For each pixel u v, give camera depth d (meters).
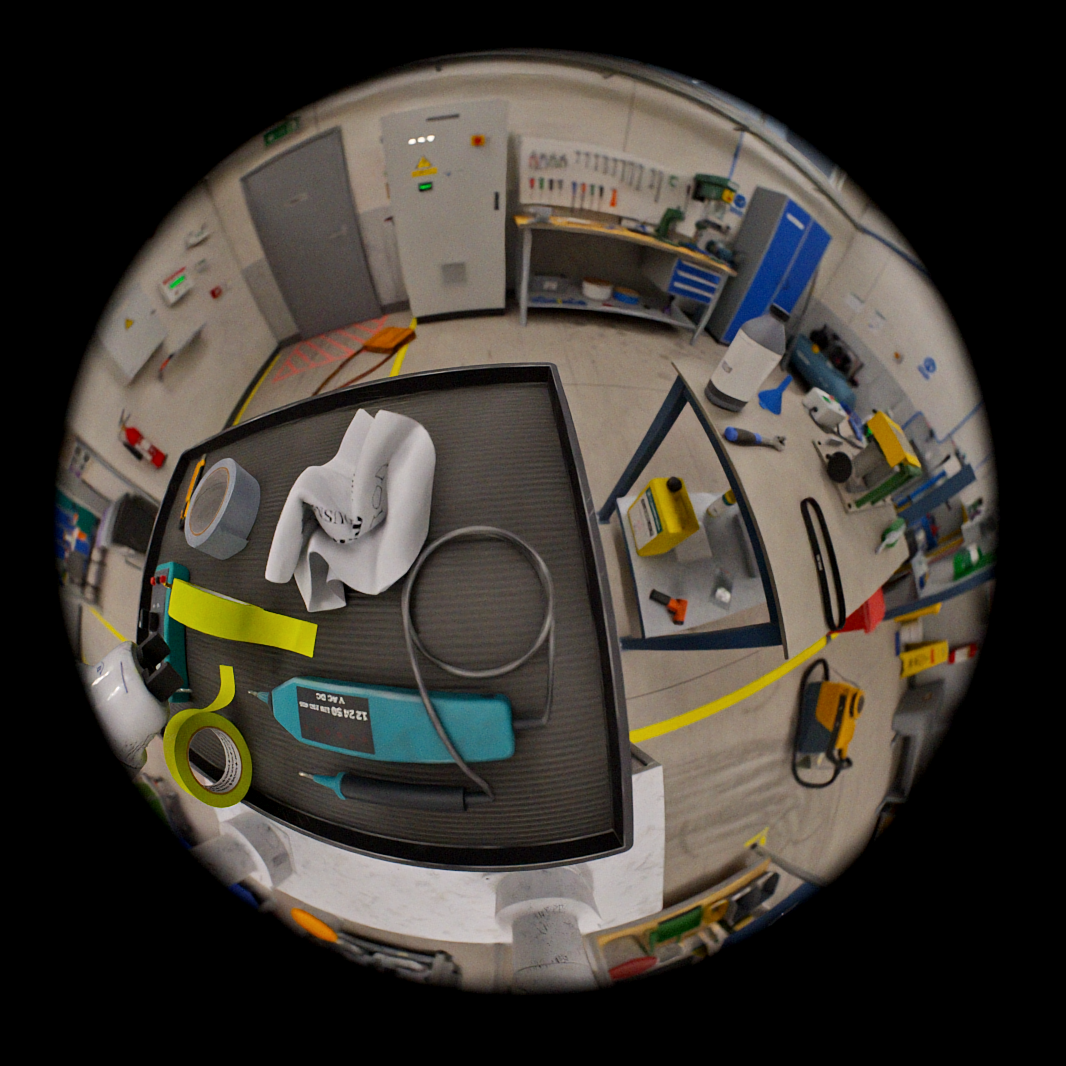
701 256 1.210
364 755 0.122
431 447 0.183
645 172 0.876
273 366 1.841
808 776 0.605
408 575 0.194
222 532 0.165
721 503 0.936
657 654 1.014
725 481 1.397
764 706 0.872
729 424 0.445
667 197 1.061
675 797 0.719
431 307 1.799
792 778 0.634
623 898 0.134
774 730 0.804
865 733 0.597
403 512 0.176
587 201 1.229
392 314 2.095
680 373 0.505
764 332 0.287
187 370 0.836
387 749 0.126
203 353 0.947
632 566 0.933
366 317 2.031
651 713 0.908
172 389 0.739
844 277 0.886
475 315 1.989
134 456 0.487
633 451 1.432
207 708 0.101
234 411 1.502
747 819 0.575
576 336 1.911
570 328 1.967
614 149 0.718
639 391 1.657
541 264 1.867
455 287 1.670
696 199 0.949
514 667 0.171
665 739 0.854
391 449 0.180
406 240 1.202
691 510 0.701
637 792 0.235
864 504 0.361
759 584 0.905
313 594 0.174
